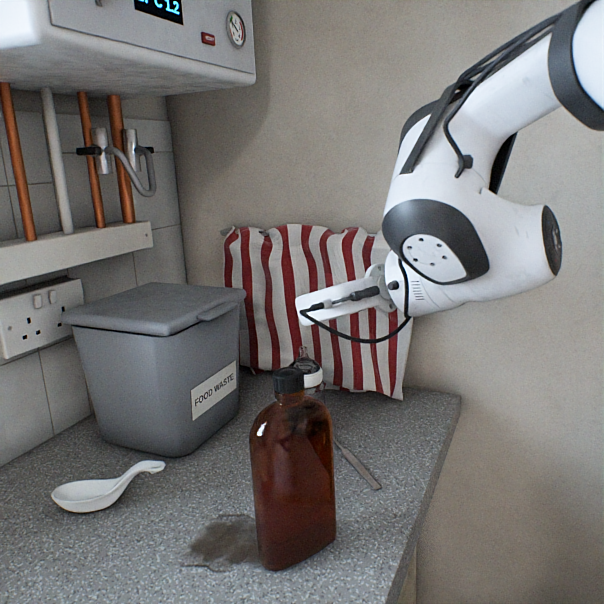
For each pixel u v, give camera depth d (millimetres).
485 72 407
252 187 1009
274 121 956
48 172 800
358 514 626
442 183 457
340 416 864
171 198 1066
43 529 624
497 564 990
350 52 869
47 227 805
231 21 729
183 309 745
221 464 742
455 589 1042
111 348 737
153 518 635
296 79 919
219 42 709
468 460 962
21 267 699
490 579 1004
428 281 547
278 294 946
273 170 981
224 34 718
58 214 821
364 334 893
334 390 961
